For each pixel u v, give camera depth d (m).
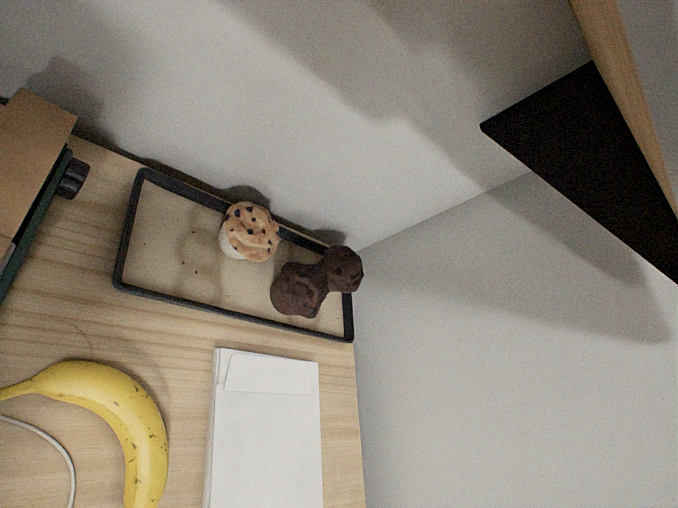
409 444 0.577
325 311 0.617
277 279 0.543
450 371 0.568
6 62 0.371
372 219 0.668
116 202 0.436
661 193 0.331
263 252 0.495
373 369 0.660
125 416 0.340
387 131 0.485
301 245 0.631
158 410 0.392
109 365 0.374
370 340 0.683
